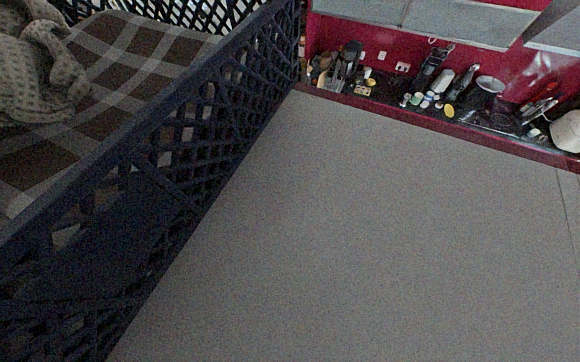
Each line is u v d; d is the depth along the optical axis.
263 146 0.221
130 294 0.135
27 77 0.125
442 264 0.162
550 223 0.178
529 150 0.219
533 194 0.192
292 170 0.206
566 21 1.409
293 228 0.176
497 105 2.184
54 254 0.084
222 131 0.162
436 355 0.134
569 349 0.136
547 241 0.170
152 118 0.100
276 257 0.165
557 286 0.154
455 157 0.213
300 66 2.549
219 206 0.187
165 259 0.152
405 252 0.166
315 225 0.178
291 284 0.155
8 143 0.155
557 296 0.151
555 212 0.183
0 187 0.136
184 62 0.223
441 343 0.137
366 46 2.380
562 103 2.045
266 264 0.162
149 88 0.213
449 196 0.191
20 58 0.127
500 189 0.194
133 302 0.137
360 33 2.299
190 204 0.156
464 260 0.163
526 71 1.966
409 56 2.278
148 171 0.110
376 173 0.204
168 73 0.221
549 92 2.019
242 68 0.153
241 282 0.156
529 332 0.140
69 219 0.084
